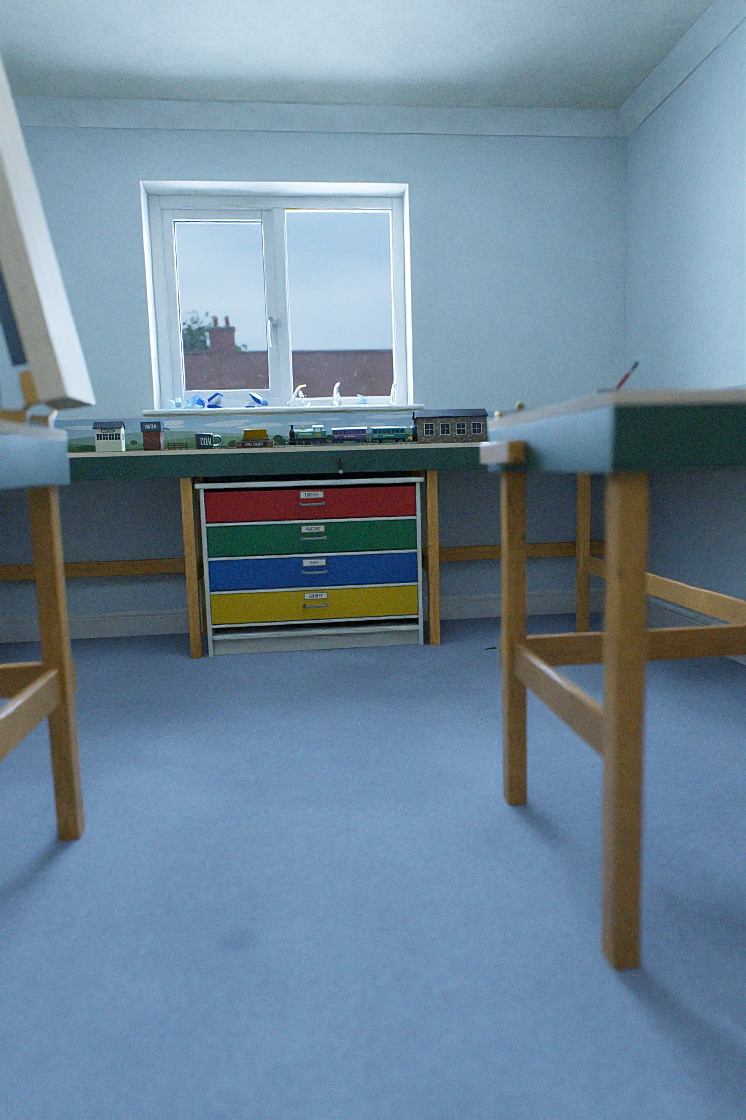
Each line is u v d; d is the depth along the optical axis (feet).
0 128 3.988
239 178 10.588
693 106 9.300
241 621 9.751
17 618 10.948
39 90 9.777
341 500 9.704
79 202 10.395
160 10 8.165
